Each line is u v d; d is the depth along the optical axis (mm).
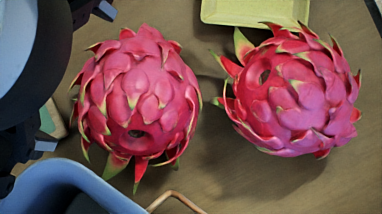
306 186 658
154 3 658
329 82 566
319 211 658
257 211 657
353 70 659
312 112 570
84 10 353
